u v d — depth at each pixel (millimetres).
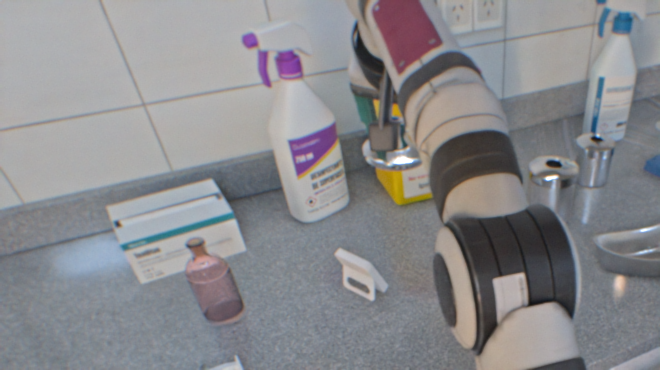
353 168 990
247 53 815
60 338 700
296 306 747
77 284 771
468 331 283
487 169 289
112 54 740
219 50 796
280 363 676
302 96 766
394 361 681
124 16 721
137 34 739
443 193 299
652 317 741
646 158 1040
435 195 316
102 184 832
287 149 788
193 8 750
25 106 731
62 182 806
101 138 794
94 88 754
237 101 849
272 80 854
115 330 711
